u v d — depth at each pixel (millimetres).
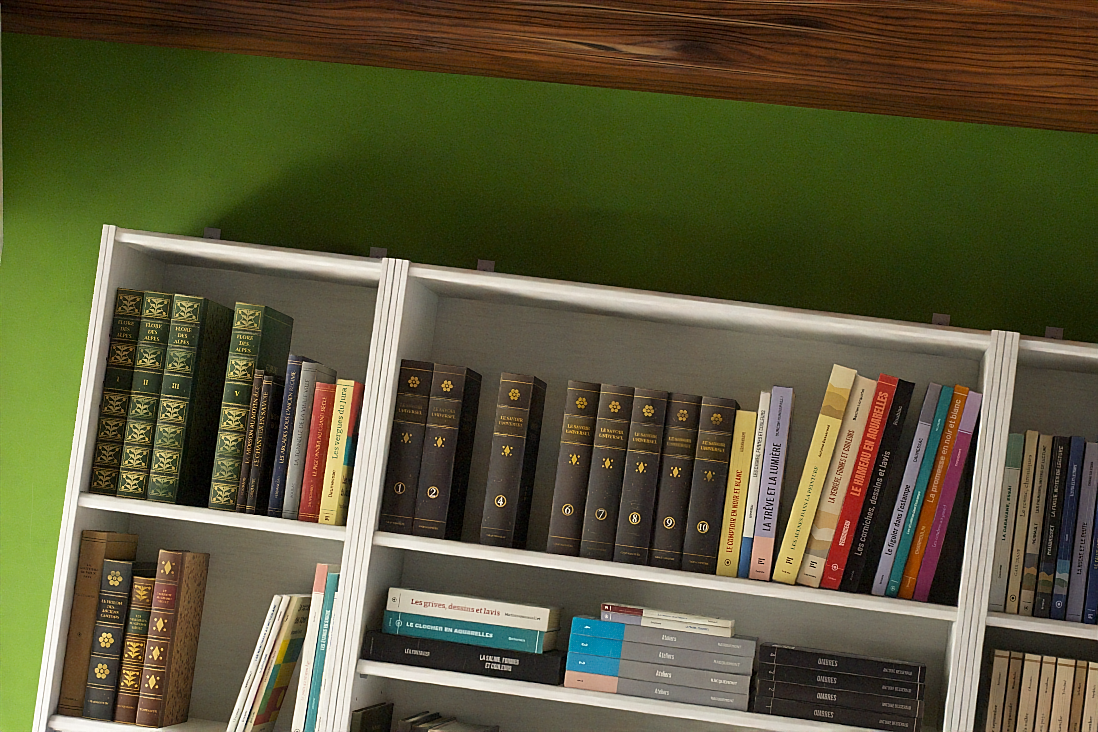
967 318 3714
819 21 3636
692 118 3776
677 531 3487
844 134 3751
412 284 3566
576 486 3507
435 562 3760
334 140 3831
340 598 3498
